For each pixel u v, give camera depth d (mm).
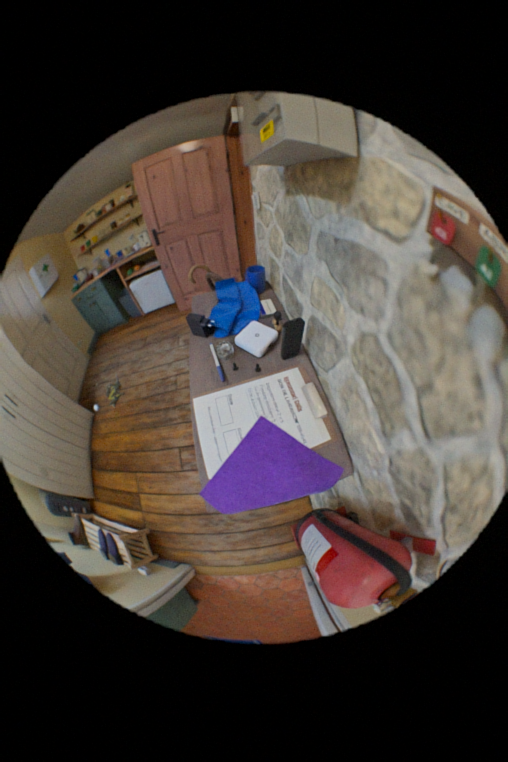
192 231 1156
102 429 1117
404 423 179
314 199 213
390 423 208
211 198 933
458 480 63
